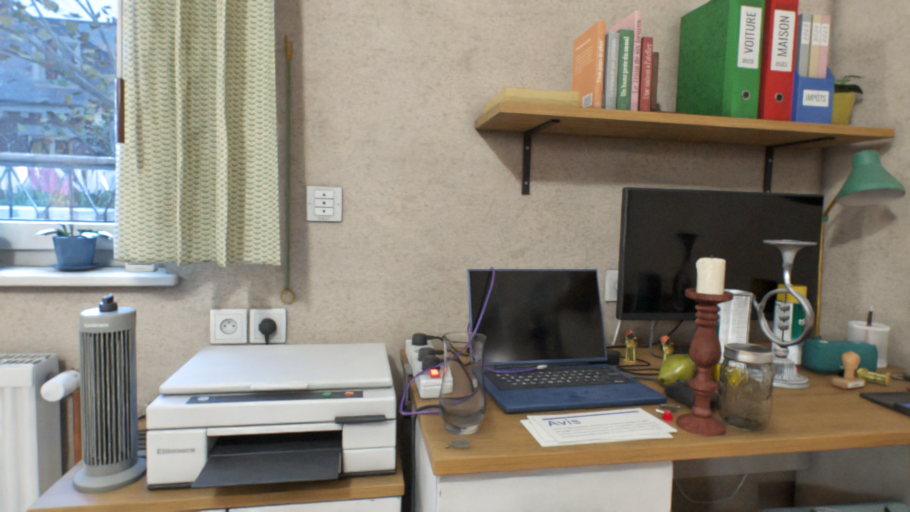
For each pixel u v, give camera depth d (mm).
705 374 862
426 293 1346
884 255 1345
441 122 1318
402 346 1345
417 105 1304
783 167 1506
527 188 1366
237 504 888
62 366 1205
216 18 1108
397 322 1338
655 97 1220
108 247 1325
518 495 787
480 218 1356
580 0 1359
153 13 1051
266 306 1276
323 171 1276
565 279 1216
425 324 1351
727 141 1418
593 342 1195
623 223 1264
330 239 1291
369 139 1290
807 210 1329
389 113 1293
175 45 1018
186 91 1045
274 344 1287
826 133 1249
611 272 1425
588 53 1227
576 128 1276
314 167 1271
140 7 1027
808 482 1505
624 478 818
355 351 1185
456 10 1304
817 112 1249
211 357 1107
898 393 1063
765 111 1224
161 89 1077
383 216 1310
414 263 1334
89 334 877
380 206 1307
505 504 785
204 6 1083
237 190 1111
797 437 847
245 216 1123
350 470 949
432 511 808
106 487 886
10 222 1282
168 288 1233
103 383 885
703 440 824
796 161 1512
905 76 1299
